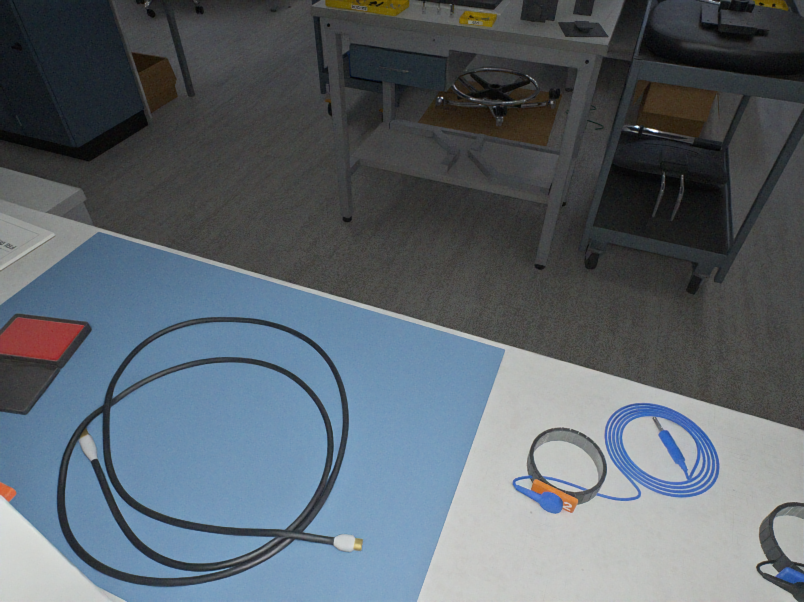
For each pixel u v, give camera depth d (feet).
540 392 1.806
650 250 6.161
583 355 5.893
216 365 1.875
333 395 1.786
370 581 1.374
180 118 9.921
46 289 2.148
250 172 8.582
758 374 5.715
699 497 1.545
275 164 8.761
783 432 1.699
